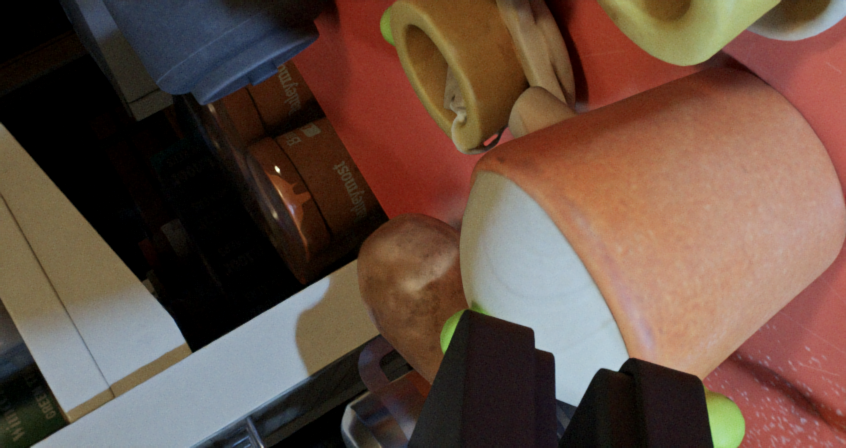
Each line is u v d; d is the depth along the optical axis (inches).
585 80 14.58
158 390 28.75
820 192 10.41
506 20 13.99
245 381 29.07
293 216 32.20
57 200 30.32
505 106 14.34
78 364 29.37
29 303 29.55
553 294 9.87
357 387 65.21
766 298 10.40
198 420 28.72
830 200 10.48
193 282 76.24
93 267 30.05
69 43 180.75
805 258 10.52
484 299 10.49
